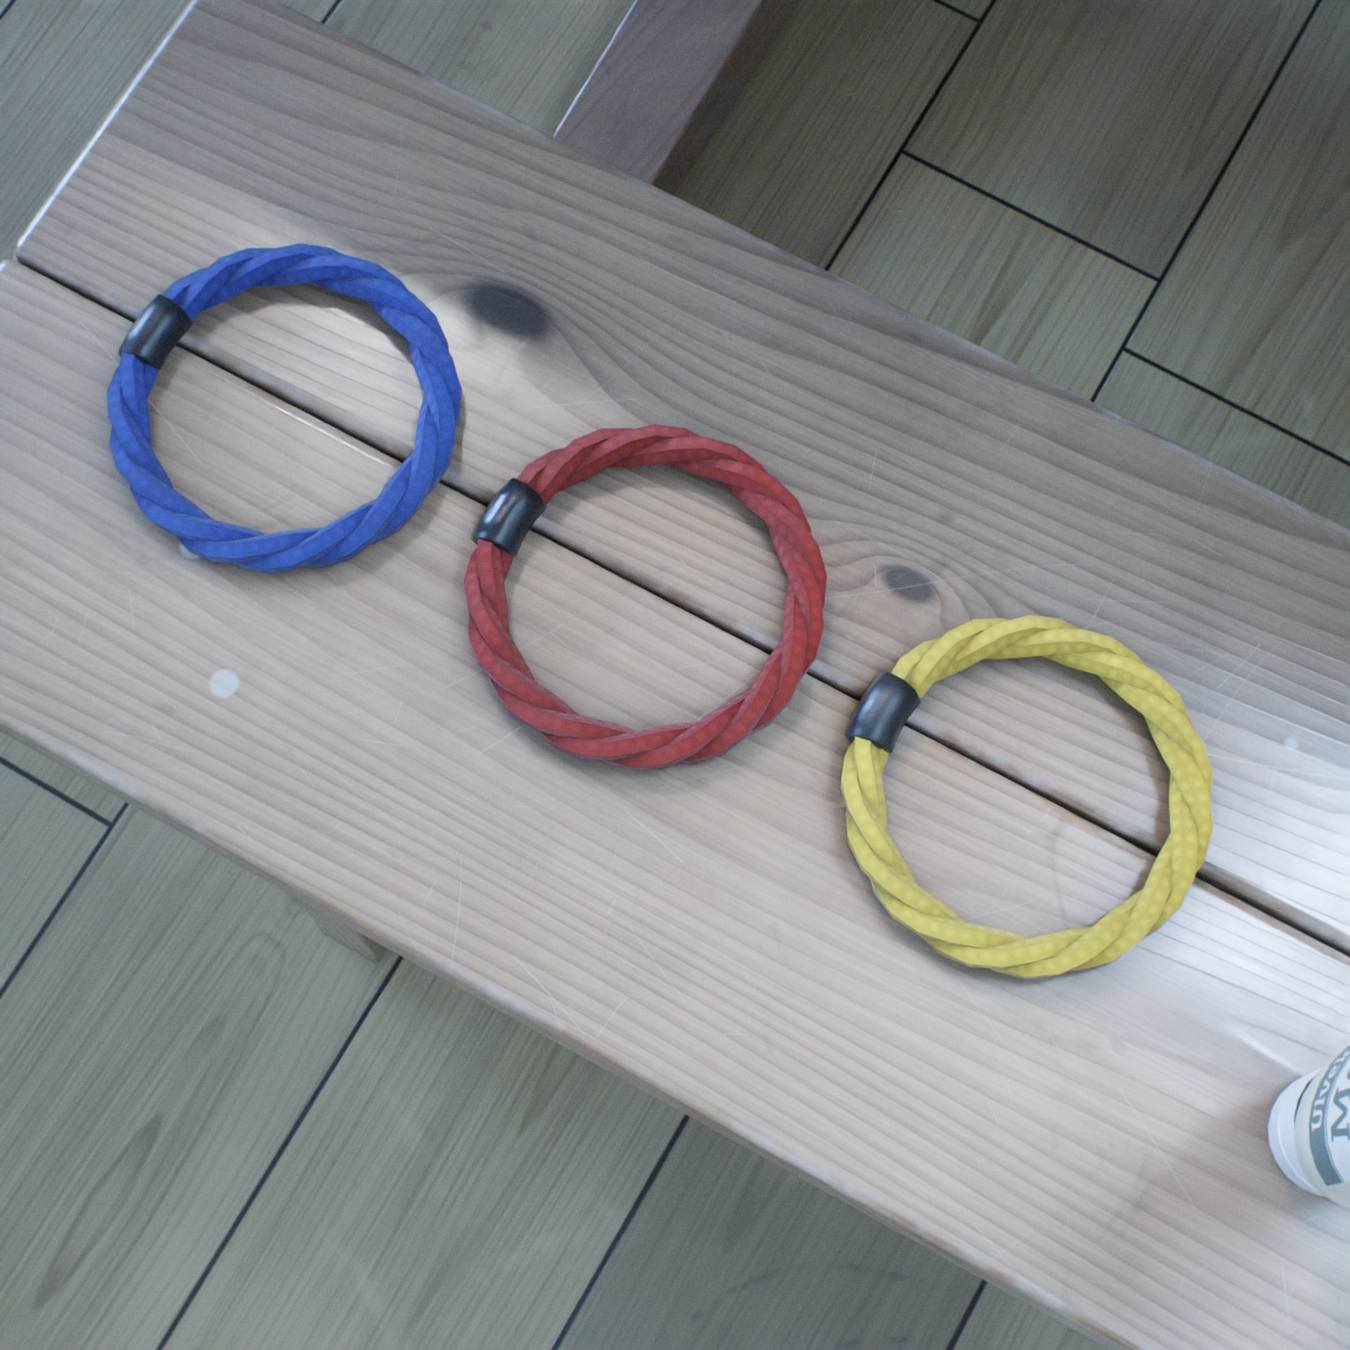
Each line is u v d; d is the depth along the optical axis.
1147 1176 0.700
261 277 0.777
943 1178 0.699
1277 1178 0.700
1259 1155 0.702
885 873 0.713
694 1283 1.120
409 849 0.728
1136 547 0.764
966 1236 0.694
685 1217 1.130
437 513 0.764
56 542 0.759
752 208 1.302
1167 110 1.326
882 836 0.716
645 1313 1.115
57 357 0.780
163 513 0.748
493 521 0.746
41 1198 1.128
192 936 1.169
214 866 1.181
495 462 0.770
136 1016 1.156
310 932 1.171
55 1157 1.134
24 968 1.163
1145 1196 0.698
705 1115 0.707
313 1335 1.110
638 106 1.255
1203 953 0.722
